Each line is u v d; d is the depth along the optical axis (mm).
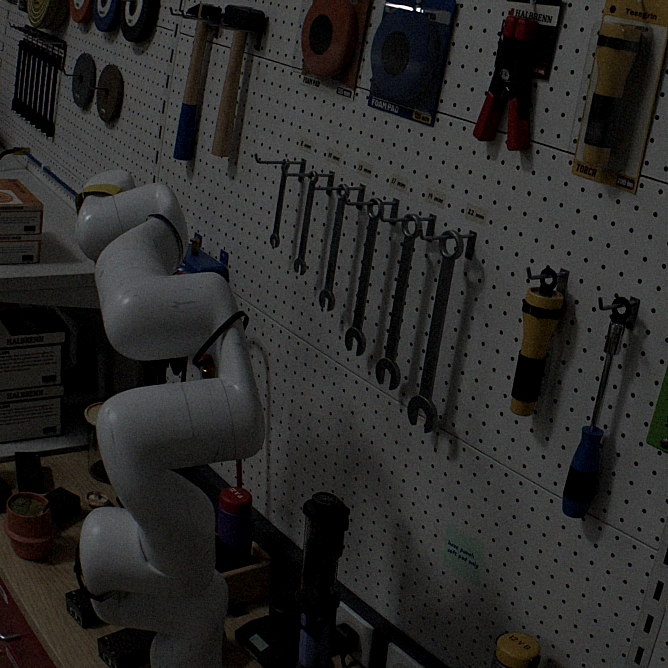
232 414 817
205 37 1509
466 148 1155
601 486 1044
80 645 1087
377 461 1270
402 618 1257
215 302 857
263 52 1422
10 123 2248
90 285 1588
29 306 1853
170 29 1624
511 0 1102
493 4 1129
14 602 1160
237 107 1468
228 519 1304
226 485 1511
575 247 1060
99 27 1779
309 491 1372
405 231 1166
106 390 1838
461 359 1166
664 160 991
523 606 1118
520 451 1113
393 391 1243
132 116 1718
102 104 1777
